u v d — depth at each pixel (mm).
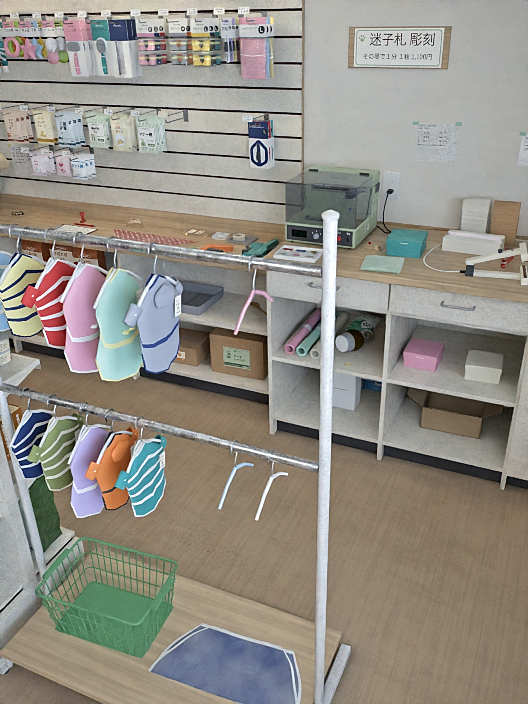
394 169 2822
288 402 3069
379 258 2528
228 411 3198
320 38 2715
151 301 1356
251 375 3262
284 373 3011
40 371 3590
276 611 2023
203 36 2909
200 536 2456
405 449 2757
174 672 1842
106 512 2583
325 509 1445
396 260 2506
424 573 2273
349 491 2660
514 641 2025
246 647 1909
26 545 2055
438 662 1968
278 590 2223
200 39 2904
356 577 2264
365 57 2666
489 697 1865
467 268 2365
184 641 1929
